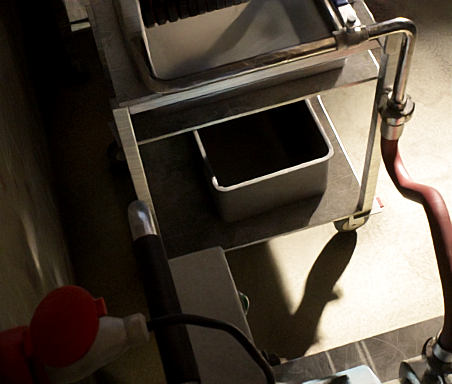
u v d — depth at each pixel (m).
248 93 1.386
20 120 1.605
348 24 1.149
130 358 1.706
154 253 0.809
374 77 1.380
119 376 1.685
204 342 0.825
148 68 1.174
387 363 1.510
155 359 1.699
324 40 1.170
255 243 1.704
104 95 2.146
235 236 1.712
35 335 0.644
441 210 1.168
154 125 1.366
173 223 1.746
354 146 1.967
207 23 1.491
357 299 1.732
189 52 1.452
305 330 1.702
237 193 1.638
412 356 1.513
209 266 0.876
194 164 1.832
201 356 0.817
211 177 1.630
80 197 1.961
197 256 0.885
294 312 1.729
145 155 1.862
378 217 1.844
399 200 1.865
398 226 1.825
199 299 0.854
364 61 1.402
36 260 1.313
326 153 1.671
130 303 1.781
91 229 1.904
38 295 1.237
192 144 1.853
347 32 1.167
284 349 1.683
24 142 1.573
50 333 0.638
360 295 1.736
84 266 1.847
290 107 1.864
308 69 1.376
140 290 1.797
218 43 1.458
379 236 1.815
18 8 2.237
